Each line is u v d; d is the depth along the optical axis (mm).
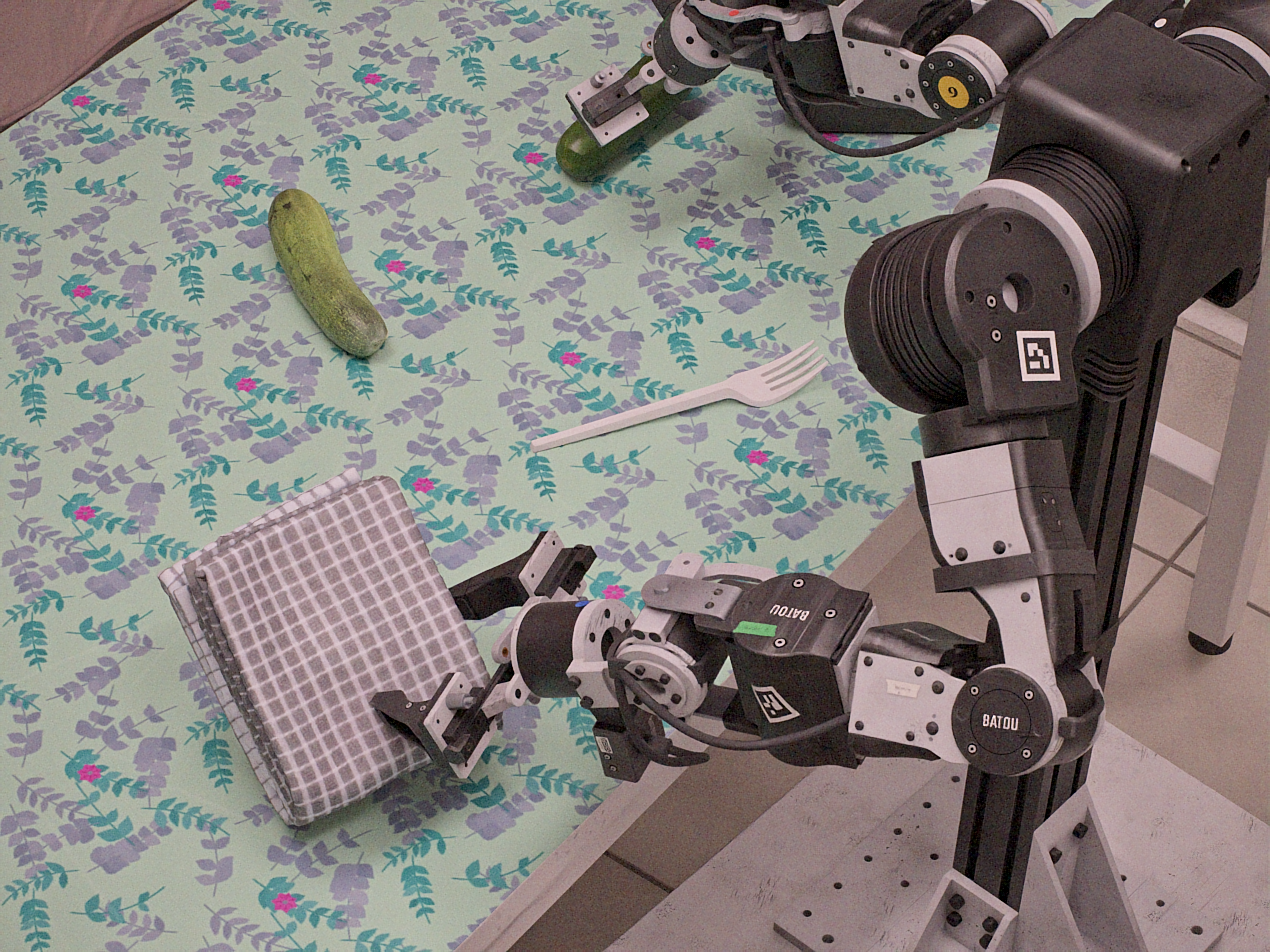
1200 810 2291
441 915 1811
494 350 2170
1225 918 2217
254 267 2230
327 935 1798
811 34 2016
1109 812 2288
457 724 1737
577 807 1873
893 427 2122
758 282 2230
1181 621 3081
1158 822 2282
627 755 1775
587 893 2818
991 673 1582
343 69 2404
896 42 1942
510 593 1845
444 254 2244
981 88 1909
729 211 2287
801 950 2190
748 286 2226
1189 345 3383
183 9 2674
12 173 2303
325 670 1802
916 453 2104
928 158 2339
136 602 1987
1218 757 2951
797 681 1645
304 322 2187
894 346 1609
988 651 1661
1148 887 2224
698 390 2126
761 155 2336
